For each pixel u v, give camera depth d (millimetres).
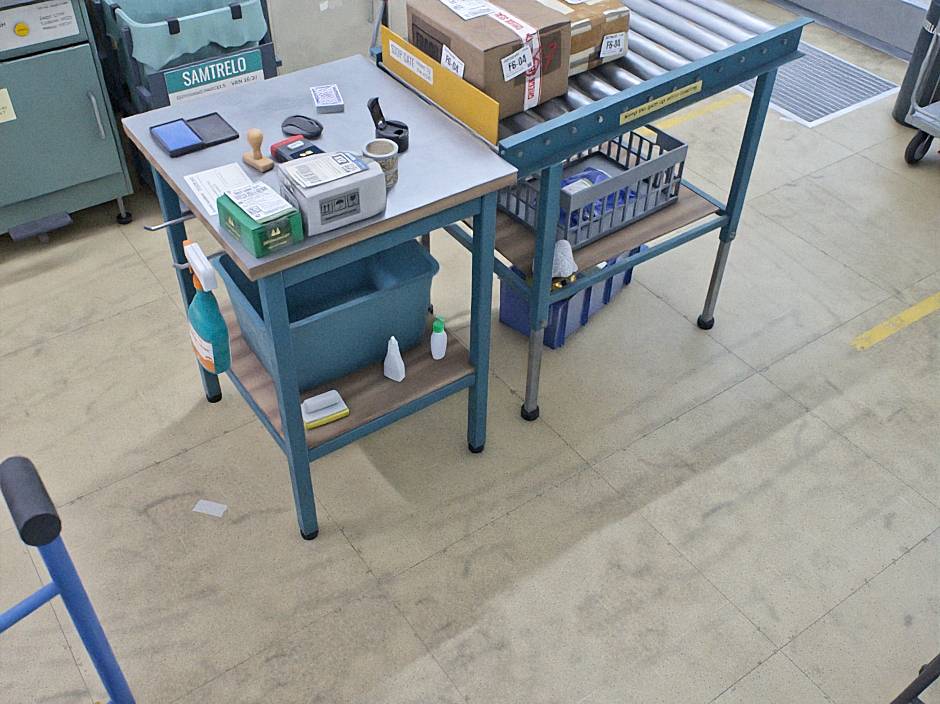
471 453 2323
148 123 1901
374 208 1662
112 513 2164
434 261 2063
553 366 2562
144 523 2145
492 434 2371
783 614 2003
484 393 2194
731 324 2709
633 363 2578
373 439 2350
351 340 2034
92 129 2740
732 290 2827
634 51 2153
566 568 2078
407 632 1953
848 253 2980
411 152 1838
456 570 2068
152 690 1847
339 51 3379
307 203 1579
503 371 2543
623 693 1862
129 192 2942
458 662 1905
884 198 3222
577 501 2218
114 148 2813
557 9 2000
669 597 2028
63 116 2669
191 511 2173
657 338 2657
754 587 2051
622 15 2013
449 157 1826
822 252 2981
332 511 2181
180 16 2999
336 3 3263
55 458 2283
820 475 2293
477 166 1804
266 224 1546
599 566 2083
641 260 2309
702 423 2415
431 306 2709
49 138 2682
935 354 2631
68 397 2437
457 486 2244
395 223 1690
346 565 2072
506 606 2003
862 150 3461
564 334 2598
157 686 1853
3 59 2507
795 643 1952
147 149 1826
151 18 2945
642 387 2508
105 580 2031
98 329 2637
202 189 1722
